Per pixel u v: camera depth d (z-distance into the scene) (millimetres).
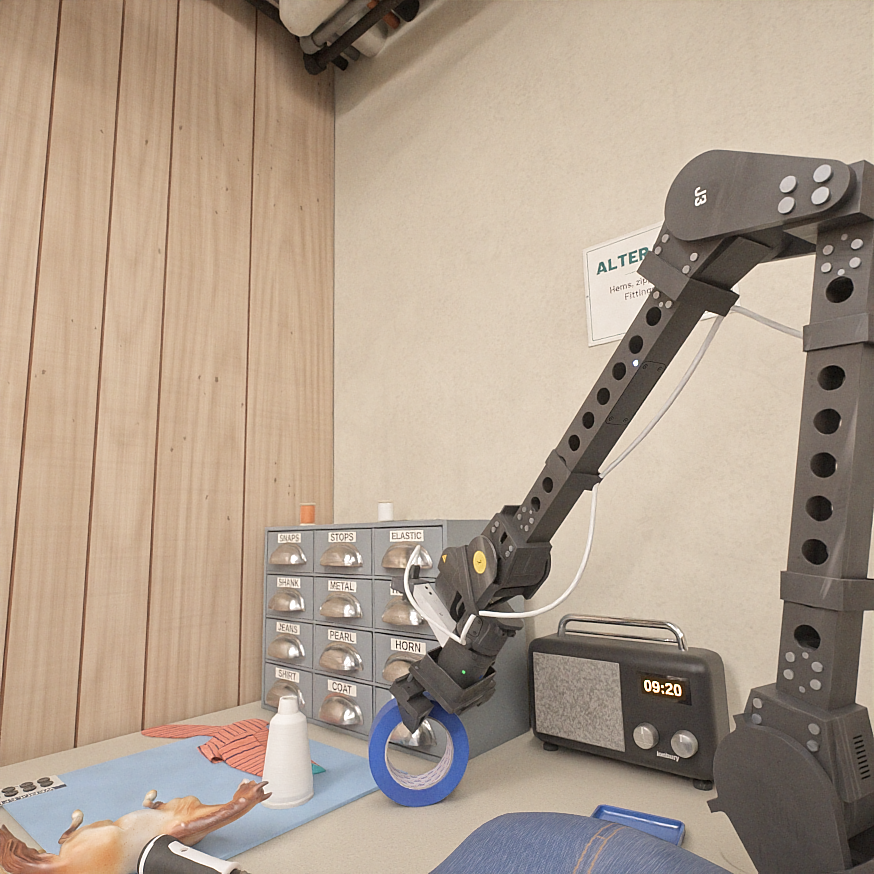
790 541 380
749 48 848
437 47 1284
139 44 1142
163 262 1126
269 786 684
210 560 1125
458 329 1162
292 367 1321
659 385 886
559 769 780
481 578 626
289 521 1267
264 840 612
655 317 507
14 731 869
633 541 888
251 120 1318
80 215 1024
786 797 349
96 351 1017
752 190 389
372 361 1322
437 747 813
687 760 710
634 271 927
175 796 715
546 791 715
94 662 958
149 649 1024
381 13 1252
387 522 920
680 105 908
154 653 1029
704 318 849
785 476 764
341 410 1377
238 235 1257
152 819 562
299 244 1378
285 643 1034
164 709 1030
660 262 459
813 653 365
